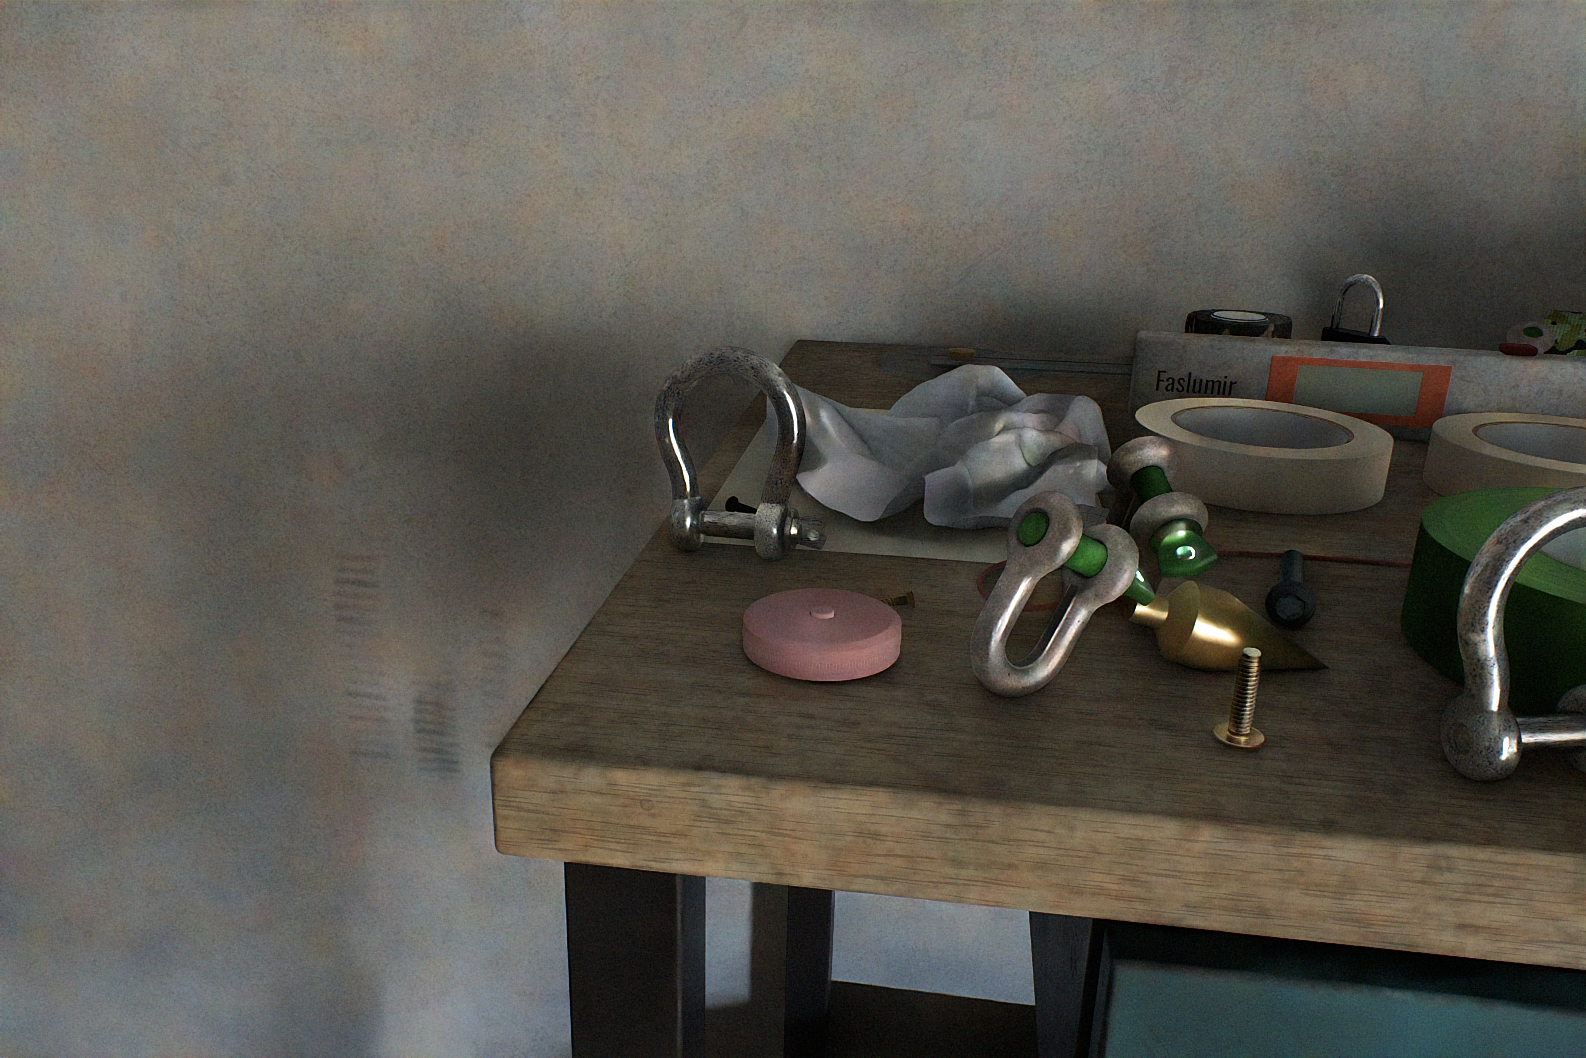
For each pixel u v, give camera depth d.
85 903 1.184
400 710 1.060
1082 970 0.351
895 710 0.354
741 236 0.885
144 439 1.008
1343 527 0.520
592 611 1.002
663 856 0.328
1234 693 0.335
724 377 0.922
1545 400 0.639
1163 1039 0.319
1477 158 0.801
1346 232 0.827
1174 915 0.311
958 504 0.509
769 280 0.893
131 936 1.189
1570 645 0.346
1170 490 0.402
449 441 0.971
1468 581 0.308
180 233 0.945
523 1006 1.149
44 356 0.996
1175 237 0.844
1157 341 0.670
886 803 0.313
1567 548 0.424
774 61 0.843
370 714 1.066
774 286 0.894
